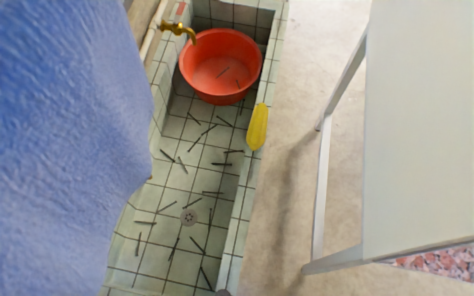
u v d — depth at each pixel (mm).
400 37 829
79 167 285
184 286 1022
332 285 1586
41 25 217
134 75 375
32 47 211
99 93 274
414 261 802
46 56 220
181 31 1042
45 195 255
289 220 1714
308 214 1730
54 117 233
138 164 381
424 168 598
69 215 298
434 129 588
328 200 1765
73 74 242
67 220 298
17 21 205
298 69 2138
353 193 1784
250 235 1677
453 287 1597
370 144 901
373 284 1591
